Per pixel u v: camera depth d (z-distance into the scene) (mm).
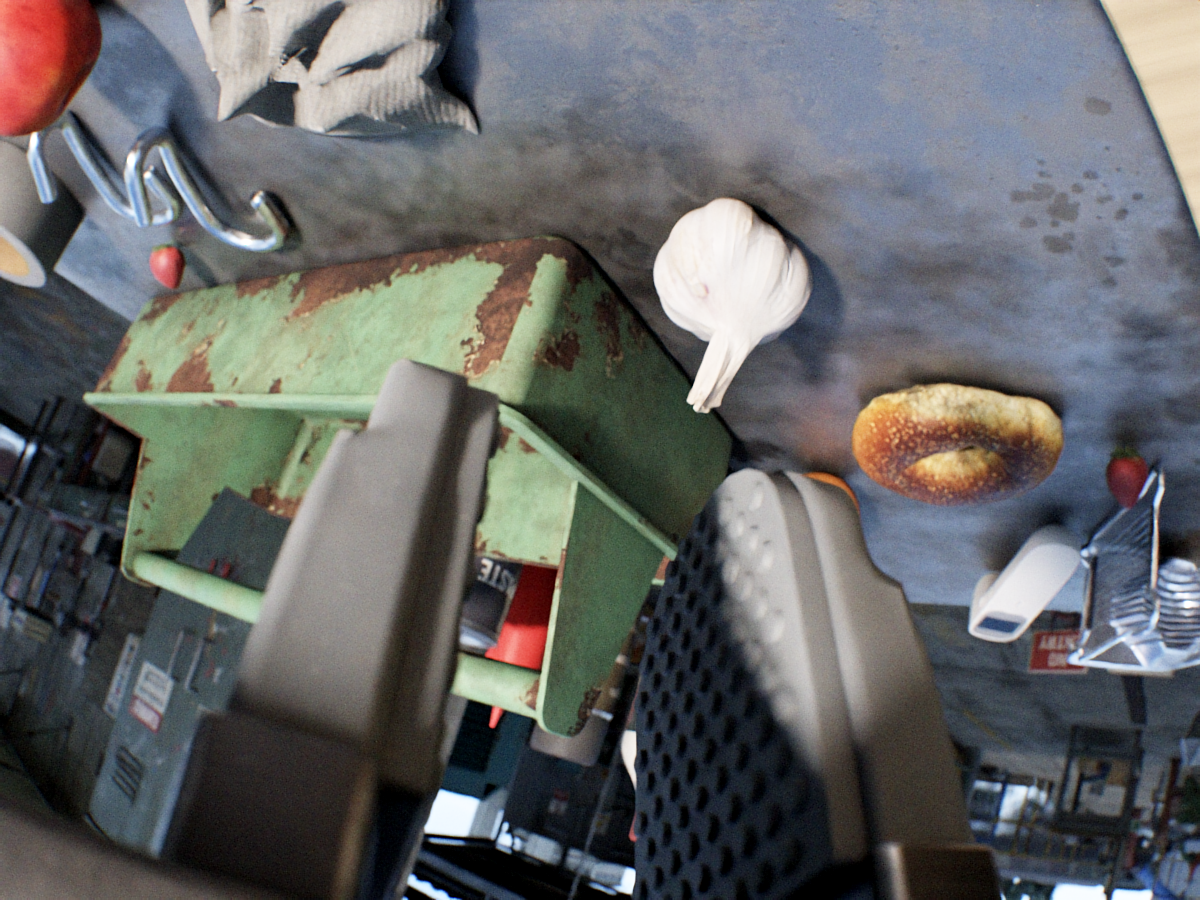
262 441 667
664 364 418
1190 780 6910
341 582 55
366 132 307
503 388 322
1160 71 165
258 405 399
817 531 77
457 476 68
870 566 76
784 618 71
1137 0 151
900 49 216
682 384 433
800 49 229
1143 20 155
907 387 385
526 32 254
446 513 64
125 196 430
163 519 592
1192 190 193
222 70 257
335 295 416
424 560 60
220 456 635
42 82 250
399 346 364
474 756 3892
